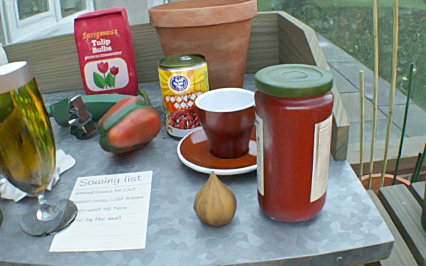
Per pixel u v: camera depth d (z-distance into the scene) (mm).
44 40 787
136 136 489
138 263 321
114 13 672
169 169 476
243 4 576
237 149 461
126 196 423
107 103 594
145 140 508
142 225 372
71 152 540
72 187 448
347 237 328
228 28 586
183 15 559
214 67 616
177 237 353
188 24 564
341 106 460
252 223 365
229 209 353
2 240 348
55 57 806
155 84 818
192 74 515
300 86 292
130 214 391
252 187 424
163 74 522
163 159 502
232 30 592
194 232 359
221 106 498
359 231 333
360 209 364
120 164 497
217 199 348
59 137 595
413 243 405
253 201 399
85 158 519
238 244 338
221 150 462
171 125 553
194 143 509
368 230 332
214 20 562
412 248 407
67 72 822
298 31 600
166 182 448
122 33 685
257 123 336
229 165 455
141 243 346
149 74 832
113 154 525
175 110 537
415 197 503
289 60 704
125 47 696
